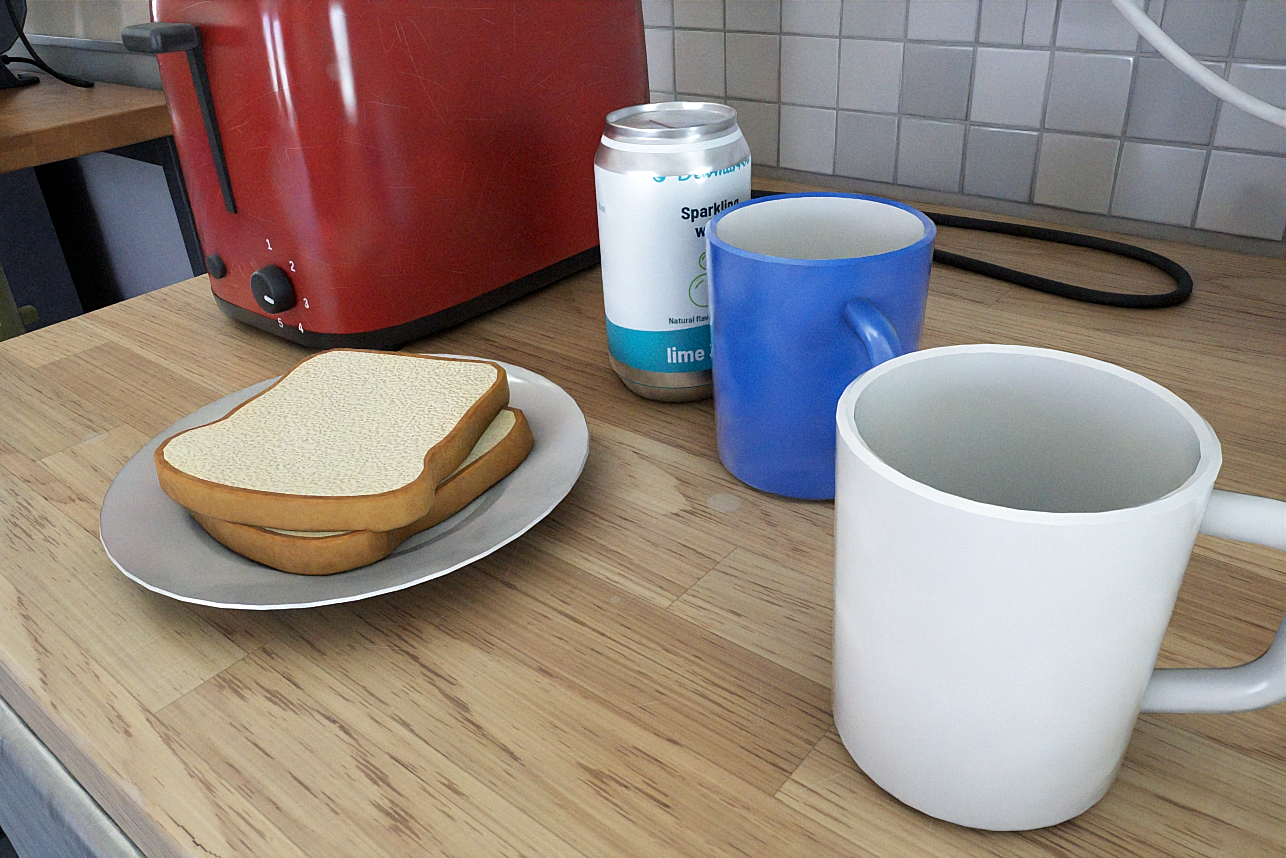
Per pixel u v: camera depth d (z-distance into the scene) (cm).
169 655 30.7
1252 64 53.9
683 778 25.5
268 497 32.4
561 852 23.7
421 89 45.9
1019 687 20.7
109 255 170.7
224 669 30.0
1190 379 43.3
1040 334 48.2
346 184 45.2
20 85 141.8
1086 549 18.7
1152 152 59.1
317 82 43.1
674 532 35.2
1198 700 23.3
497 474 37.1
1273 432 39.0
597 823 24.4
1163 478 22.7
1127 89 58.5
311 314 48.5
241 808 25.3
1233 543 32.9
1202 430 21.0
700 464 39.1
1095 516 18.5
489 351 49.8
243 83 44.0
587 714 27.6
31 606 33.2
